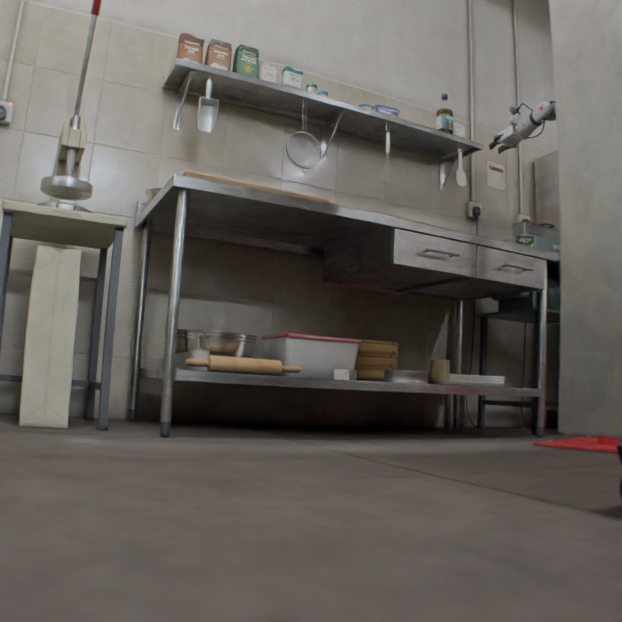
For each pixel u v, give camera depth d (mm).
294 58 3051
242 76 2629
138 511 863
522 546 767
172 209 2402
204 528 797
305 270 2972
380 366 2621
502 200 3616
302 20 3093
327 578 616
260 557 680
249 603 529
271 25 3007
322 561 678
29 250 2402
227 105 2856
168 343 1960
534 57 3901
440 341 3308
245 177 2869
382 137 3233
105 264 2431
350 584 599
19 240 2386
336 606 534
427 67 3452
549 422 3649
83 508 847
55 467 1175
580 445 2164
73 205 2087
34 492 920
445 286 2871
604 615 514
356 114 2983
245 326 2808
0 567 556
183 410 2643
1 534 668
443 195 3406
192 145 2761
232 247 2811
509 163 3675
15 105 2412
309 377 2390
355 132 3157
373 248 2501
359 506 1012
